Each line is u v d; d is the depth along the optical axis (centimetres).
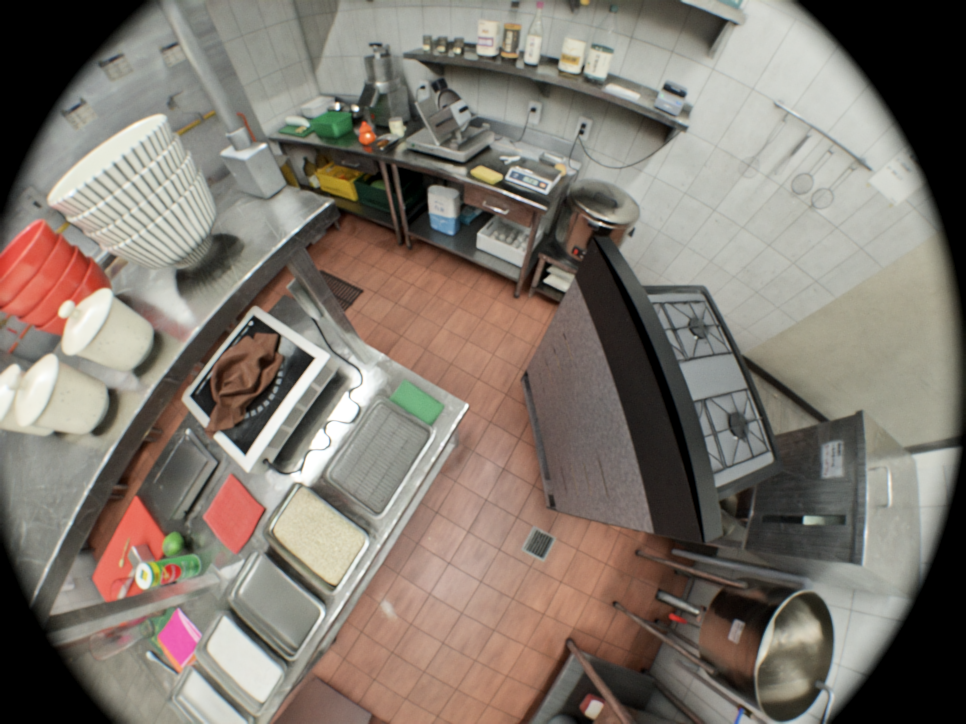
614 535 139.4
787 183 85.6
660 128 104.1
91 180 12.6
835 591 54.9
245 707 43.5
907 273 67.1
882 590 36.1
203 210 24.2
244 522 66.8
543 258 159.0
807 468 63.2
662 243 156.0
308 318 94.4
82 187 12.3
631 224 123.3
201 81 18.2
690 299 91.3
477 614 123.3
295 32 123.3
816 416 165.8
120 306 18.7
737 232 120.3
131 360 20.5
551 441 123.5
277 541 63.6
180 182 19.9
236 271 27.1
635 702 92.2
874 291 84.9
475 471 152.4
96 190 13.4
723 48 62.2
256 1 91.1
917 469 45.0
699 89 80.2
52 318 16.9
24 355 79.0
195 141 120.5
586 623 120.9
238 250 28.5
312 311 60.1
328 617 59.6
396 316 189.0
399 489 71.0
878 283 81.1
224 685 45.2
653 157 118.0
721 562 95.5
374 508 70.3
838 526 45.3
